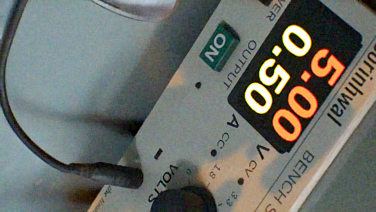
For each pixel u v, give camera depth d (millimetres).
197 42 460
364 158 416
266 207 422
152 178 465
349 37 408
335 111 408
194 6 463
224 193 437
